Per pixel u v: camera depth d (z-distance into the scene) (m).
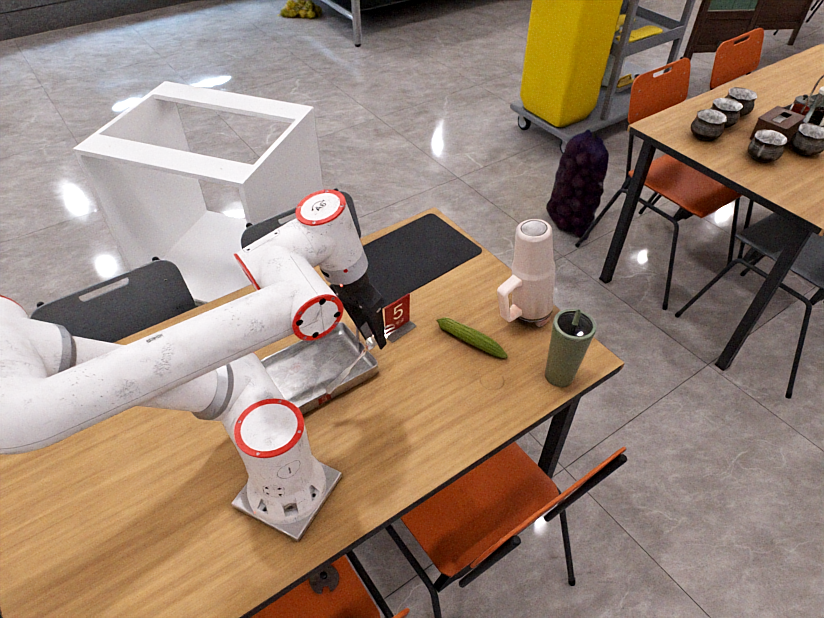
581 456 2.082
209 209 3.038
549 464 1.724
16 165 3.294
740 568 1.822
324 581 1.341
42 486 1.171
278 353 1.368
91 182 1.976
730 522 1.923
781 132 2.020
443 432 1.266
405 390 1.341
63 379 0.715
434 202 3.101
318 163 2.247
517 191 3.178
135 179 2.163
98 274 2.695
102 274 2.695
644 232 2.949
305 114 2.057
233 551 1.087
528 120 3.547
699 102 2.299
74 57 4.251
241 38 4.513
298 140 2.047
